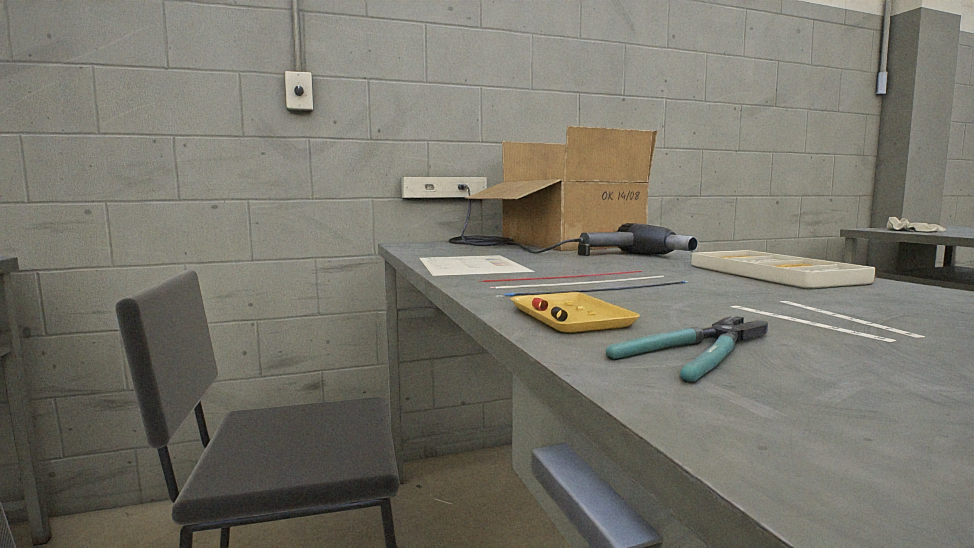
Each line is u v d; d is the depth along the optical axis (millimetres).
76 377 1557
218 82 1573
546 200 1488
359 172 1746
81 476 1597
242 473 993
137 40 1489
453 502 1683
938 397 386
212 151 1594
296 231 1707
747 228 2320
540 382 483
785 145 2327
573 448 451
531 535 1515
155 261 1585
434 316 1748
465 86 1821
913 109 2359
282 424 1210
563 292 816
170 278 1062
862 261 2596
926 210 2484
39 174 1457
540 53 1893
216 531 1531
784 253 2414
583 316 644
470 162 1865
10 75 1402
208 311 1653
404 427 1924
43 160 1455
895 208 2458
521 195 1368
